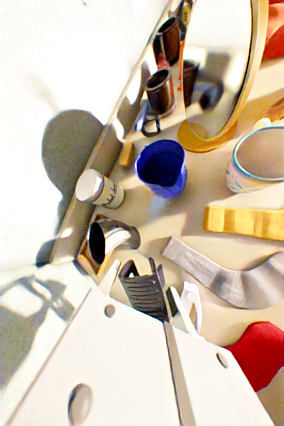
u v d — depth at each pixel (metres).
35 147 0.221
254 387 0.139
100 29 0.229
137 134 0.380
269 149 0.150
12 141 0.190
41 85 0.192
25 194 0.235
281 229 0.165
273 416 0.125
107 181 0.270
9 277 0.231
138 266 0.277
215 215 0.215
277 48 0.213
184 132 0.283
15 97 0.172
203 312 0.194
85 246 0.366
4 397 0.103
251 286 0.168
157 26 0.335
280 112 0.173
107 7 0.221
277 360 0.135
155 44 0.342
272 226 0.170
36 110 0.201
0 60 0.145
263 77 0.223
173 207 0.267
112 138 0.349
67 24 0.185
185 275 0.223
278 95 0.203
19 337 0.153
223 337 0.172
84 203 0.349
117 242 0.201
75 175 0.320
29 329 0.167
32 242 0.278
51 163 0.257
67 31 0.189
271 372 0.135
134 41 0.306
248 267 0.178
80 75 0.236
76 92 0.243
